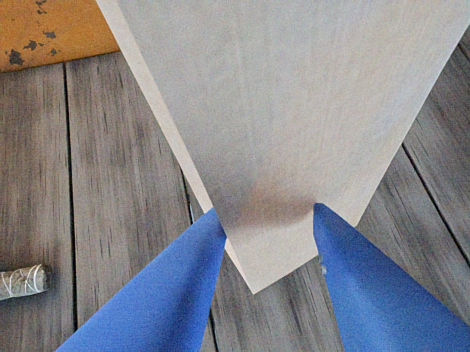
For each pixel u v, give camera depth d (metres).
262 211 0.126
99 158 0.658
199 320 0.092
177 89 0.059
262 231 0.143
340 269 0.097
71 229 0.602
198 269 0.096
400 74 0.104
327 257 0.116
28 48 0.728
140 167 0.646
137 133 0.678
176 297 0.081
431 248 0.559
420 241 0.564
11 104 0.721
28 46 0.725
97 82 0.737
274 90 0.075
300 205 0.144
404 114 0.129
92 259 0.576
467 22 0.100
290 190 0.126
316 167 0.122
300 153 0.107
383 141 0.140
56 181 0.641
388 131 0.134
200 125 0.070
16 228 0.606
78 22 0.704
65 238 0.594
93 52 0.768
